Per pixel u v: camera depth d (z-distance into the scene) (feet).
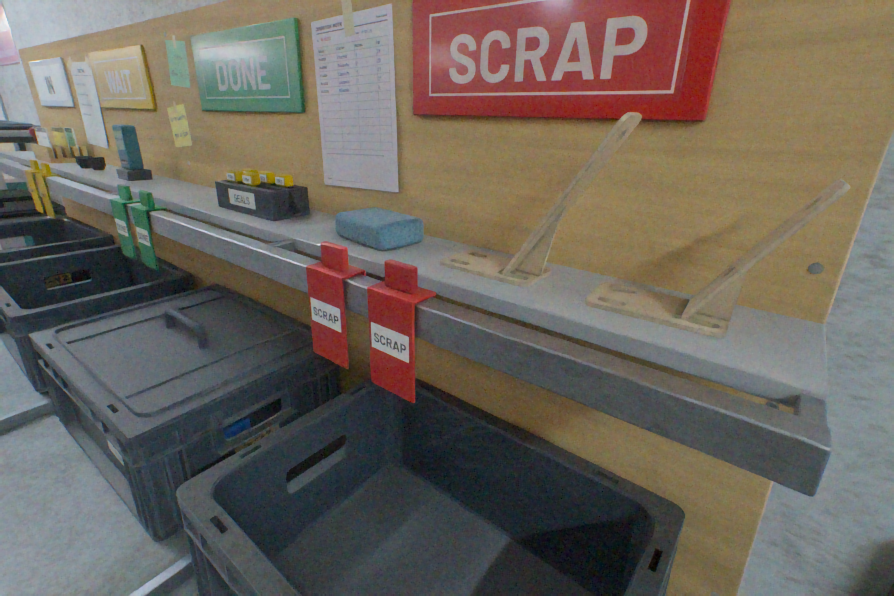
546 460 1.622
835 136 0.994
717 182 1.150
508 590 1.649
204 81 2.529
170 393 1.891
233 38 2.254
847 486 1.335
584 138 1.330
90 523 1.962
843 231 1.027
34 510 2.027
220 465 1.535
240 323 2.526
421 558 1.759
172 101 2.875
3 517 1.994
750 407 0.763
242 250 1.647
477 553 1.784
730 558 1.387
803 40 0.987
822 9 0.958
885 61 0.923
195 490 1.434
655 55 1.143
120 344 2.278
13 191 6.249
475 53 1.452
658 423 0.829
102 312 2.936
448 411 1.889
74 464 2.281
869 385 1.241
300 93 2.047
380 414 2.071
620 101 1.223
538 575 1.704
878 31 0.919
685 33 1.093
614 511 1.494
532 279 1.304
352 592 1.632
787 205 1.075
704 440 0.785
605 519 1.525
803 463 0.701
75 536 1.905
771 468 0.731
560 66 1.296
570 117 1.319
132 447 1.662
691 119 1.132
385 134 1.809
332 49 1.874
